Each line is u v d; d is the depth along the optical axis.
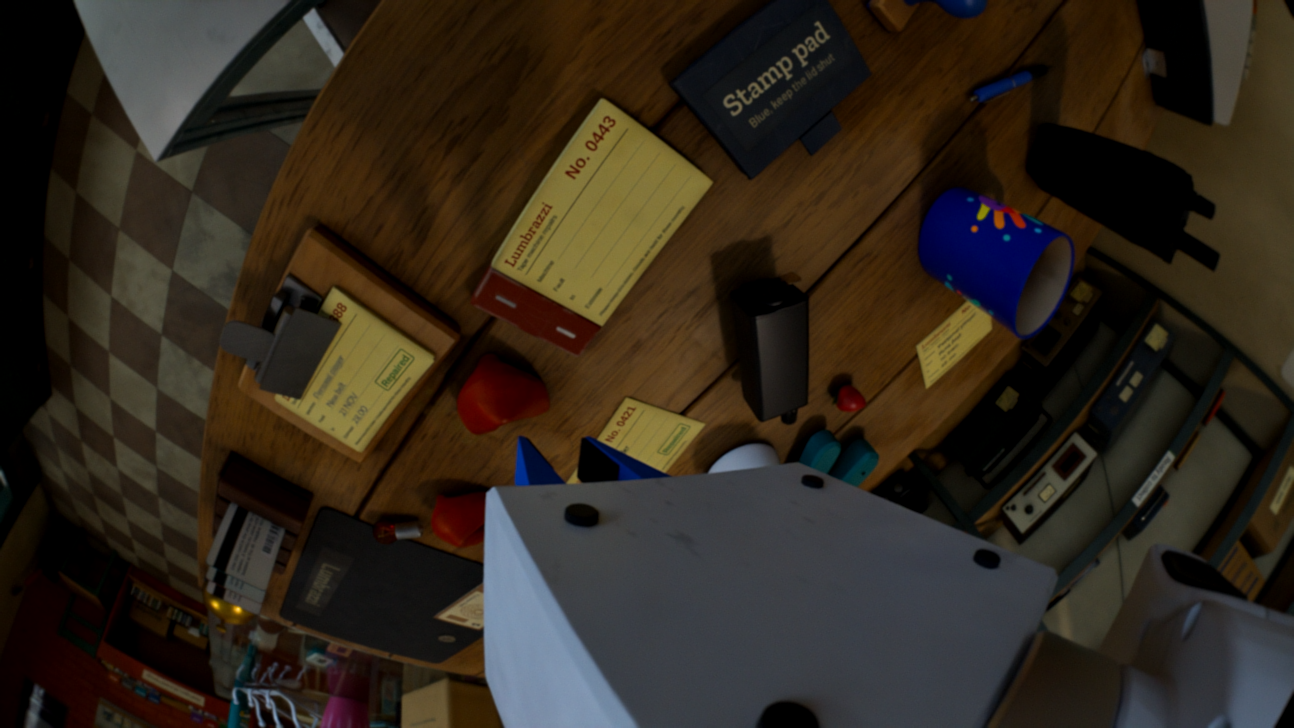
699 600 0.053
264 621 0.784
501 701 0.071
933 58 0.205
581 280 0.240
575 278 0.239
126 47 0.150
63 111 0.426
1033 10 0.180
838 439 0.394
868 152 0.239
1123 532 0.720
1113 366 0.810
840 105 0.219
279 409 0.236
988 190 0.270
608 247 0.233
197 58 0.197
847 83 0.199
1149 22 0.154
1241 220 0.270
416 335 0.233
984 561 0.060
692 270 0.263
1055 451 0.947
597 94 0.196
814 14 0.174
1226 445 0.493
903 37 0.196
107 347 0.910
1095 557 0.653
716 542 0.070
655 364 0.297
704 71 0.187
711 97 0.195
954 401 0.418
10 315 0.476
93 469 1.134
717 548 0.068
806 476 0.105
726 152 0.223
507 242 0.219
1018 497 0.968
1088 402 0.854
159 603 1.629
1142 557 0.663
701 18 0.181
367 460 0.292
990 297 0.227
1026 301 0.244
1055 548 0.965
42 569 0.858
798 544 0.071
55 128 0.428
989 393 1.252
